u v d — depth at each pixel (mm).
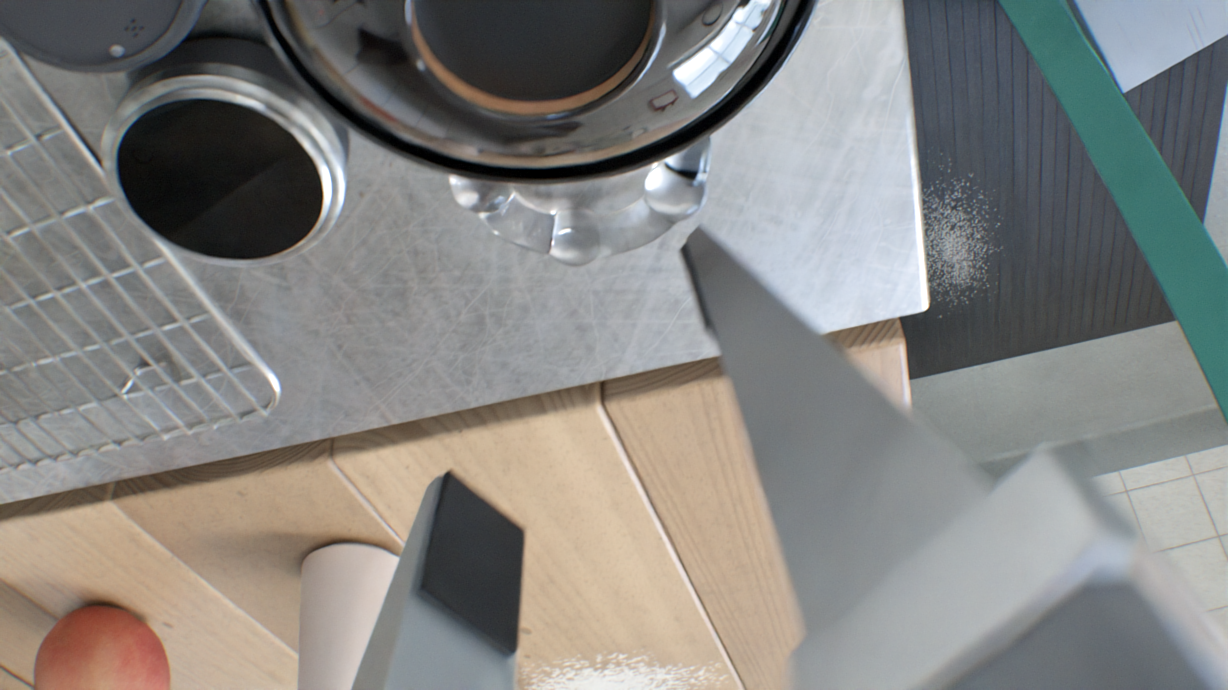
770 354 103
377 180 329
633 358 404
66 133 286
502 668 141
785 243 360
